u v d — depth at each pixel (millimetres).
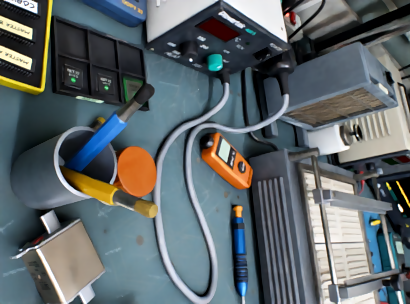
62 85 363
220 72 535
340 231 603
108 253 359
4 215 297
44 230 318
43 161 274
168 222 428
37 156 283
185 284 423
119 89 414
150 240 401
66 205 338
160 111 464
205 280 449
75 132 292
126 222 384
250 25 433
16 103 327
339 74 557
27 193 295
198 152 500
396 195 984
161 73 484
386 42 1080
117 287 357
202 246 460
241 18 418
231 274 488
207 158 494
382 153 805
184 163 470
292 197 515
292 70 537
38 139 334
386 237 667
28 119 332
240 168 521
